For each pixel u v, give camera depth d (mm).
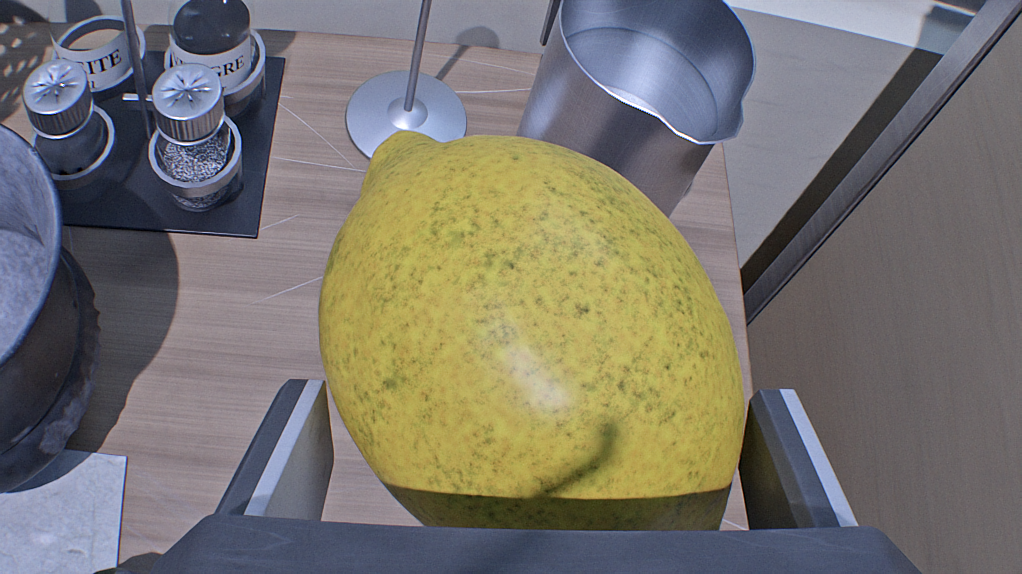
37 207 377
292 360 489
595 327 158
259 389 479
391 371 163
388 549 119
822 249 680
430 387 159
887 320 582
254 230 513
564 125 467
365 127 551
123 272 491
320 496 182
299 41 576
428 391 159
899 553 122
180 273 497
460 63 590
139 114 530
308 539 120
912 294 554
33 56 538
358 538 121
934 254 532
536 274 159
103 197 504
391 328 162
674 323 163
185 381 473
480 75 589
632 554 119
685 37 507
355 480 469
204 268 501
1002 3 456
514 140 181
